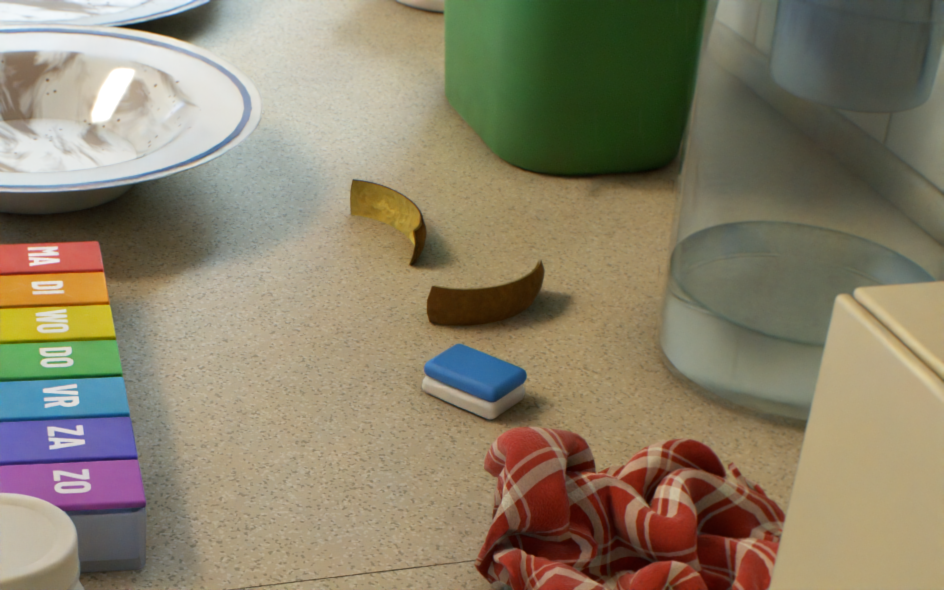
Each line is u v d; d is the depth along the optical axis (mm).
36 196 888
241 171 961
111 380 726
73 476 669
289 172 963
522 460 651
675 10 921
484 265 882
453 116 1034
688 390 793
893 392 474
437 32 1147
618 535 671
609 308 852
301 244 894
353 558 683
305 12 1168
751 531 674
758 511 679
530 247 901
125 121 972
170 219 911
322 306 842
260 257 881
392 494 718
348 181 956
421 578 674
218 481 722
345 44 1123
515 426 763
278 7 1174
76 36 1009
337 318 833
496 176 969
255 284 858
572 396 785
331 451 742
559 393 786
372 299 850
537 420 767
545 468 652
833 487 509
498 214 930
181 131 919
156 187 942
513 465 649
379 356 806
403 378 792
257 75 1075
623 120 955
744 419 775
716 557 662
